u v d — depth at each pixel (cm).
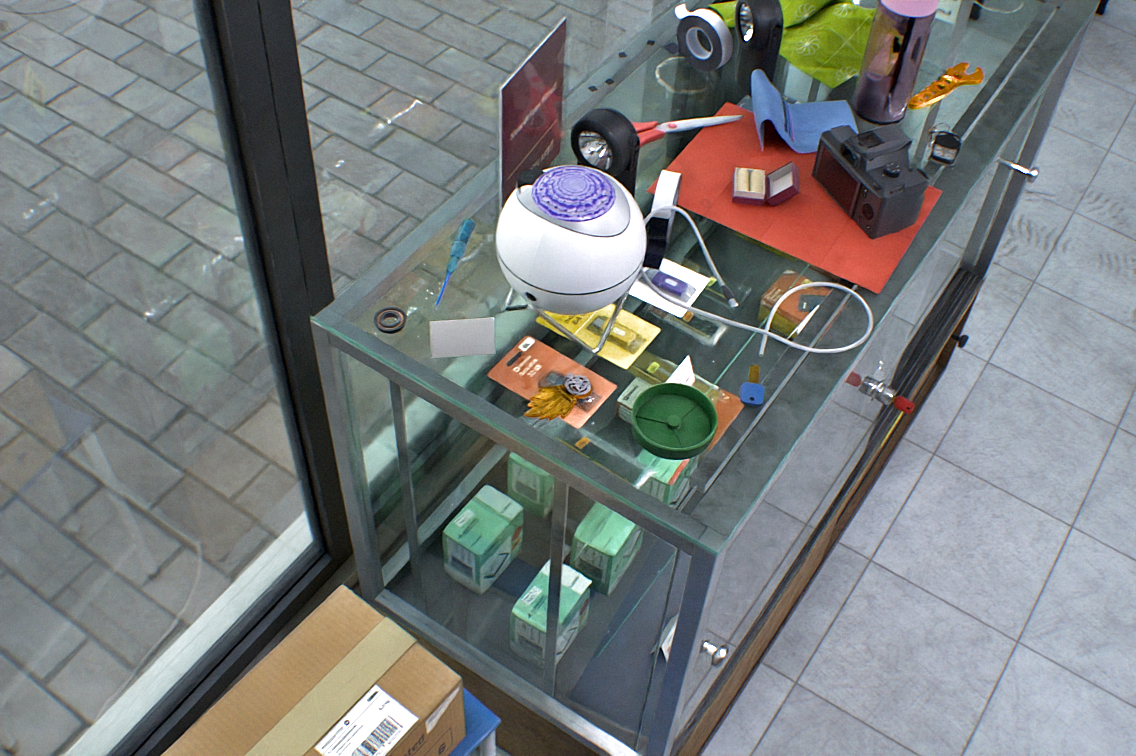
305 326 158.0
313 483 182.7
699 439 118.0
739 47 154.4
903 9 138.7
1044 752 198.1
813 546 182.4
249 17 121.2
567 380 121.6
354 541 160.6
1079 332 261.5
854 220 139.7
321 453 177.7
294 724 130.5
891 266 135.4
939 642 210.9
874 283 133.5
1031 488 233.5
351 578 201.3
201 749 128.2
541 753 172.2
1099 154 302.7
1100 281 272.3
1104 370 254.6
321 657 136.0
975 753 197.6
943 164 147.3
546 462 117.8
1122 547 225.5
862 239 138.1
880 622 213.1
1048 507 230.8
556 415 119.2
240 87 125.2
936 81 157.6
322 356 131.0
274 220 141.4
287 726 130.4
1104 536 226.9
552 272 114.2
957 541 224.8
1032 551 224.1
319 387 168.4
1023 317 263.5
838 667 207.0
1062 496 232.6
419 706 132.9
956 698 204.0
